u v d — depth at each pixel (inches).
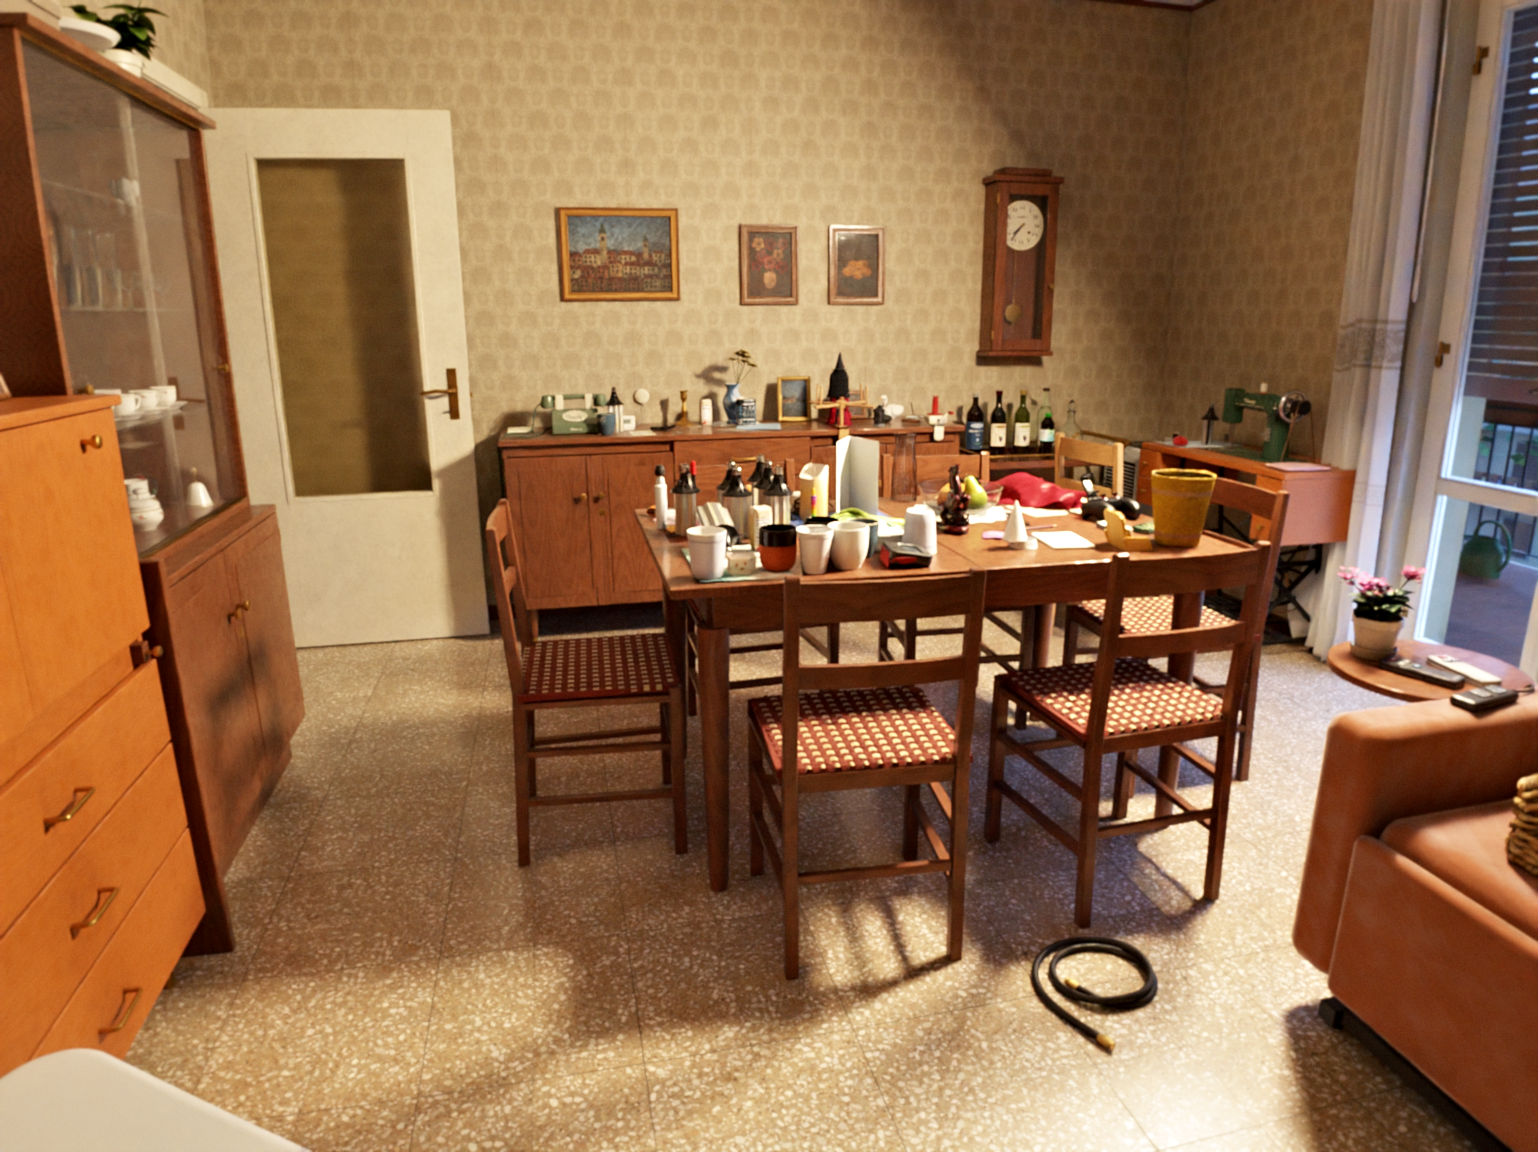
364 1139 60.96
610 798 92.54
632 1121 62.80
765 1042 69.97
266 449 145.97
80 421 61.05
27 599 53.52
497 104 149.08
